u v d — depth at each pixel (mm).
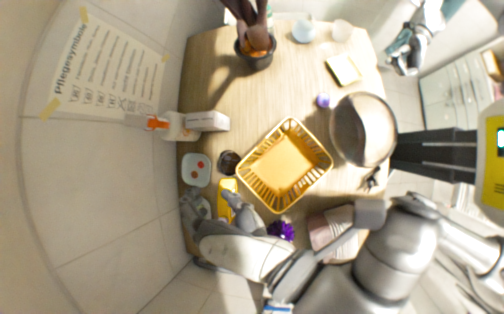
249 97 400
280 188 395
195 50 432
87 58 145
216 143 434
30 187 73
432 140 313
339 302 61
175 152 475
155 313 234
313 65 345
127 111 279
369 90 306
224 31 400
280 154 389
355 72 307
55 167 124
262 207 414
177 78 443
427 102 659
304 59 350
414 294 431
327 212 352
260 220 161
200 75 433
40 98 79
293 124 377
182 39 419
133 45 243
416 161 439
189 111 450
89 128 191
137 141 322
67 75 117
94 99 190
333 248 97
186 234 492
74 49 109
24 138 62
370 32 560
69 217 140
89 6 87
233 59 402
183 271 453
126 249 259
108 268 193
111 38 177
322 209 371
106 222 223
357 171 338
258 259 124
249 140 410
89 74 162
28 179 70
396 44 495
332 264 95
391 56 213
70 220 141
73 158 161
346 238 89
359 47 293
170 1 293
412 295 439
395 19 322
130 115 222
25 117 59
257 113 399
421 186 848
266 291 322
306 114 366
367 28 537
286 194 395
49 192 108
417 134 420
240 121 412
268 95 387
